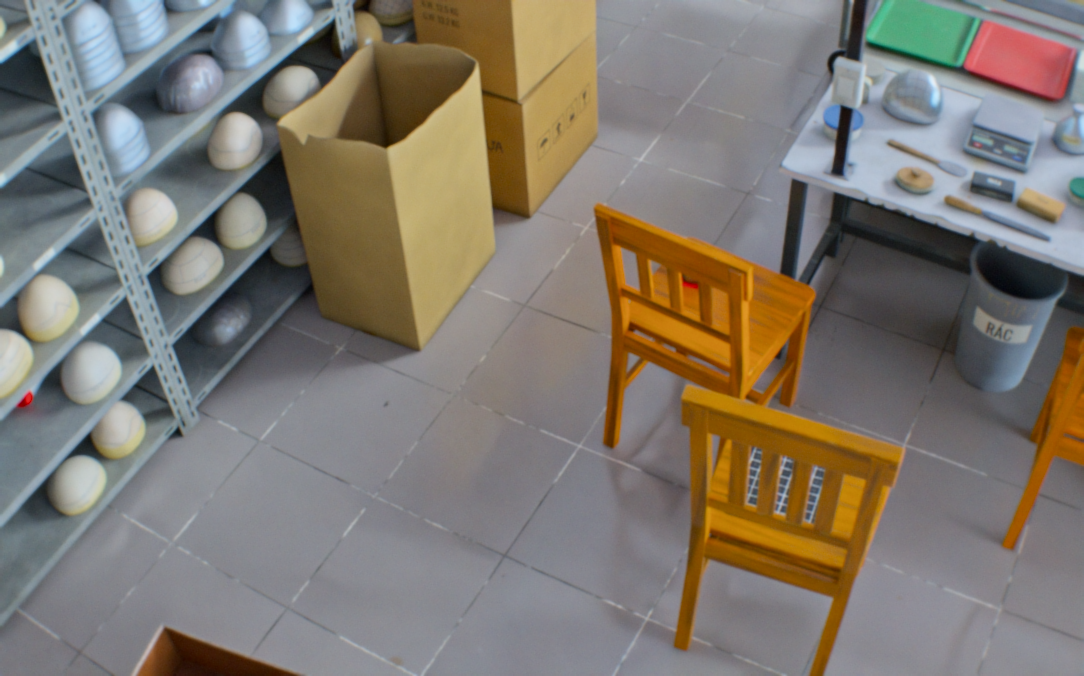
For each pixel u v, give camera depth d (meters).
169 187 3.280
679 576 3.050
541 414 3.459
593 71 4.139
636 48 4.808
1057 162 3.031
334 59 3.702
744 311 2.690
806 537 2.425
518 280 3.857
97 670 2.889
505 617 2.987
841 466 2.125
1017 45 3.445
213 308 3.585
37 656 2.916
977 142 3.047
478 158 3.602
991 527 3.093
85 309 2.940
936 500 3.170
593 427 3.416
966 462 3.255
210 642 2.744
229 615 3.010
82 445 3.327
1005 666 2.790
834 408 3.423
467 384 3.552
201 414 3.508
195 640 2.771
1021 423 3.342
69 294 2.883
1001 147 3.025
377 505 3.251
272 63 3.243
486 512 3.222
